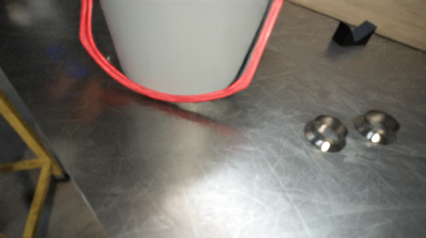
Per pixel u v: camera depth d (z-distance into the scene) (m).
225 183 0.278
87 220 1.072
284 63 0.485
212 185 0.274
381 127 0.373
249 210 0.257
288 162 0.308
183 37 0.291
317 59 0.510
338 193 0.282
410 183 0.302
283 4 0.742
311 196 0.276
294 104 0.393
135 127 0.326
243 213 0.254
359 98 0.423
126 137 0.312
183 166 0.289
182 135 0.323
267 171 0.295
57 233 1.023
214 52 0.318
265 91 0.411
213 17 0.277
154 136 0.318
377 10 0.614
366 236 0.249
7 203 1.093
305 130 0.347
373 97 0.429
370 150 0.336
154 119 0.340
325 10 0.703
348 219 0.260
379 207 0.274
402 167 0.320
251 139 0.330
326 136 0.318
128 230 0.231
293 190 0.279
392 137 0.347
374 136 0.347
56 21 0.522
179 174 0.280
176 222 0.241
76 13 0.559
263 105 0.384
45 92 0.358
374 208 0.272
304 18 0.674
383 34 0.629
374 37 0.624
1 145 1.308
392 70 0.507
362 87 0.449
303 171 0.300
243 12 0.292
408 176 0.310
